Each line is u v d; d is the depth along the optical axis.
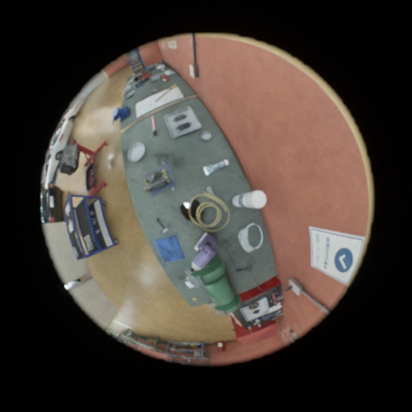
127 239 1.506
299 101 0.138
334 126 0.083
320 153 0.173
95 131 1.585
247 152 0.585
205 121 0.747
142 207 0.725
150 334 1.368
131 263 1.491
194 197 0.716
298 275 0.406
